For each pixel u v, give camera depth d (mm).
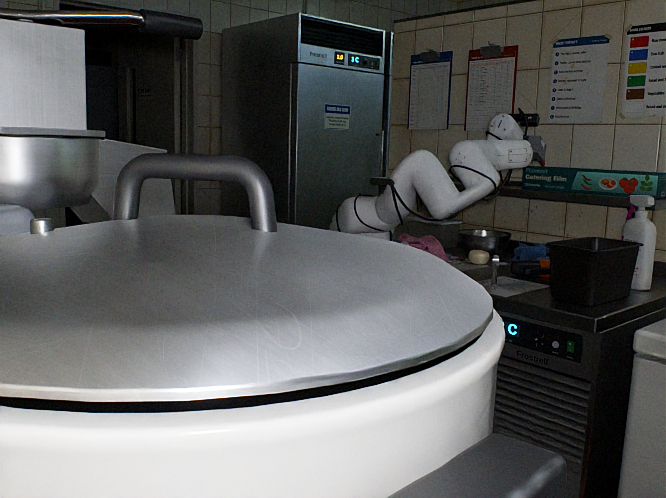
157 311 256
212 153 4245
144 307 259
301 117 3634
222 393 227
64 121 730
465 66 2577
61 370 226
